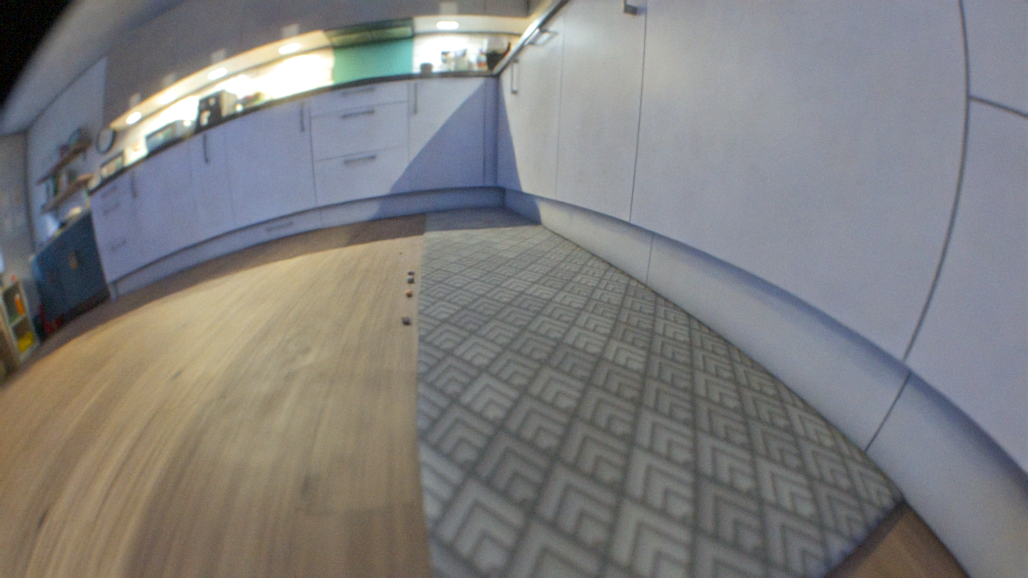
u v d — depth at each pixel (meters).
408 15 1.230
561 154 0.964
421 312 0.613
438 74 1.421
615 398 0.428
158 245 1.211
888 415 0.313
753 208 0.396
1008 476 0.152
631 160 0.636
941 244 0.177
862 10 0.120
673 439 0.372
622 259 0.885
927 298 0.207
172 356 0.490
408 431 0.369
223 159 1.185
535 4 1.307
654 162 0.569
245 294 0.792
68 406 0.294
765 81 0.293
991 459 0.175
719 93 0.371
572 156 0.894
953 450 0.225
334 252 1.138
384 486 0.304
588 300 0.697
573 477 0.324
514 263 0.908
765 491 0.309
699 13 0.321
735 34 0.291
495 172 1.917
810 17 0.182
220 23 0.647
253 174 1.341
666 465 0.340
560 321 0.605
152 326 0.649
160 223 1.147
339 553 0.241
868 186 0.233
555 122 0.954
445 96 1.534
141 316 0.751
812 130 0.268
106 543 0.152
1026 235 0.086
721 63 0.340
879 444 0.327
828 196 0.284
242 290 0.831
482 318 0.601
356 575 0.228
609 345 0.541
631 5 0.430
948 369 0.196
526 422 0.383
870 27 0.127
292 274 0.921
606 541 0.268
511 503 0.292
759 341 0.514
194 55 0.692
